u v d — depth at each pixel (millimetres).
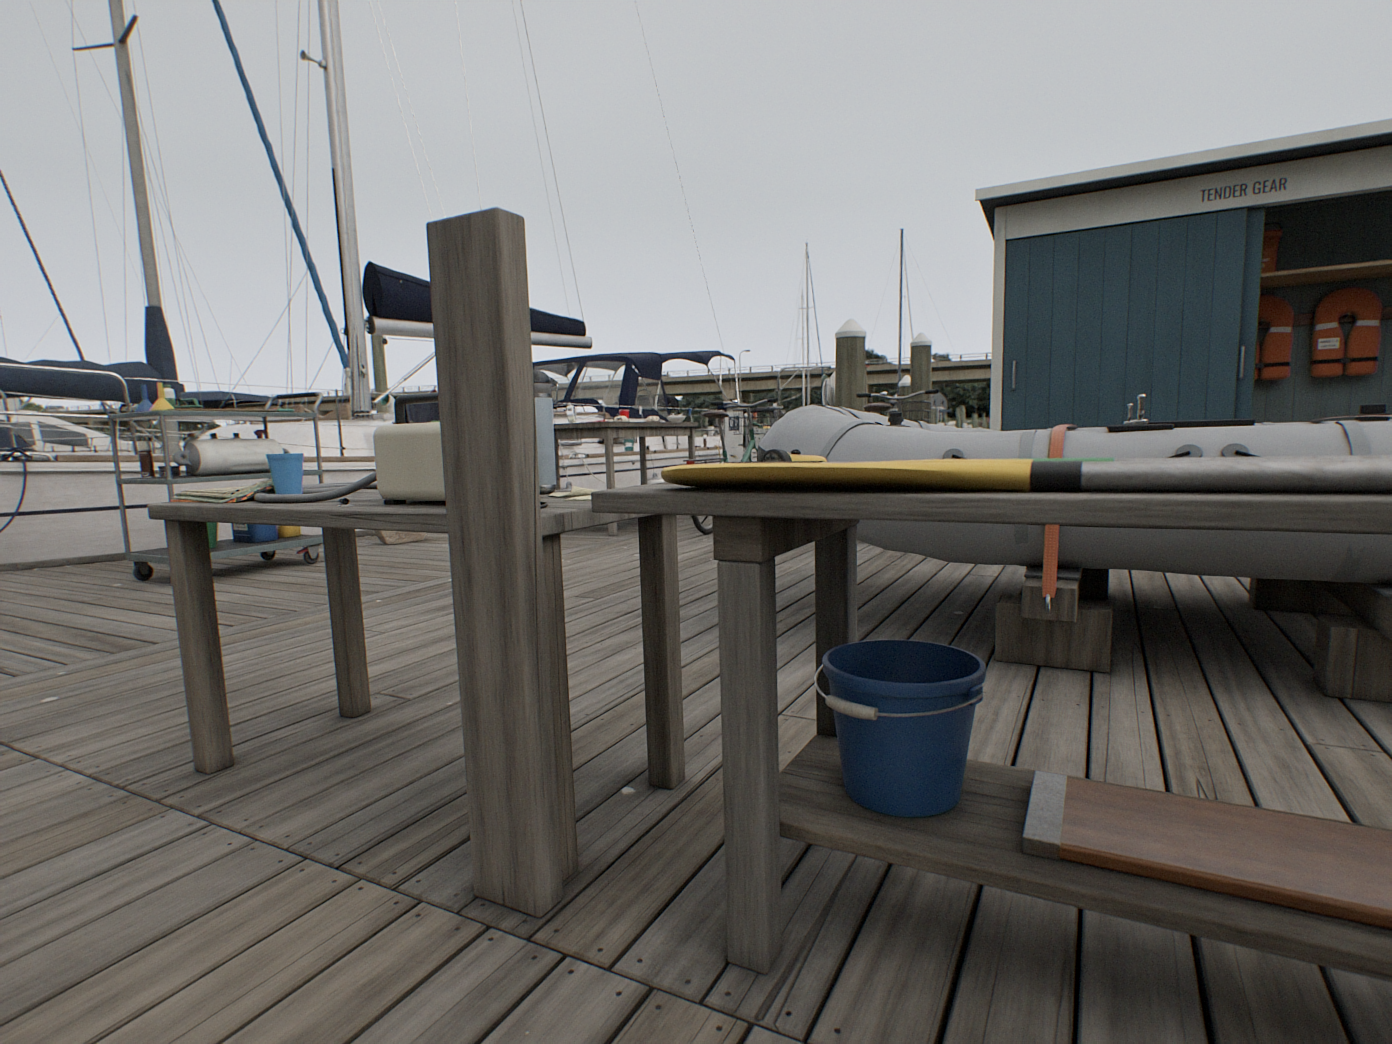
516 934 1136
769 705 1004
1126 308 4698
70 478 5234
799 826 1044
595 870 1293
